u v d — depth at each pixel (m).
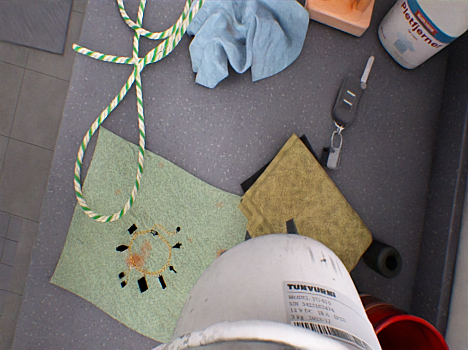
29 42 1.301
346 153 0.384
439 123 0.383
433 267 0.345
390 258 0.346
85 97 0.387
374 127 0.386
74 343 0.369
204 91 0.388
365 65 0.391
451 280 0.326
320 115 0.387
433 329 0.248
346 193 0.381
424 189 0.382
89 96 0.387
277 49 0.387
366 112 0.387
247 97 0.388
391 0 0.396
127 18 0.380
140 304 0.370
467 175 0.334
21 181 1.278
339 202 0.348
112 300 0.369
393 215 0.380
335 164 0.354
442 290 0.326
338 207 0.348
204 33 0.351
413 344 0.292
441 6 0.289
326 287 0.072
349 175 0.383
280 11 0.352
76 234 0.373
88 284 0.370
